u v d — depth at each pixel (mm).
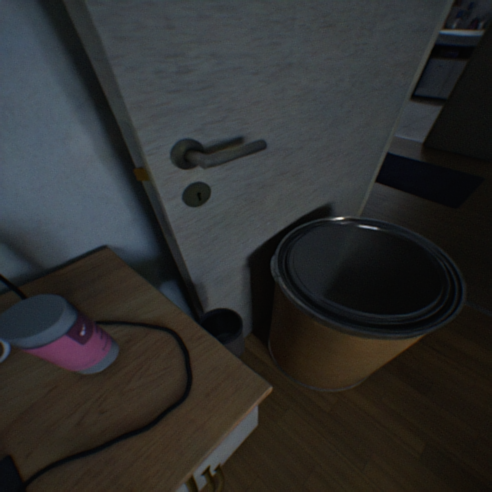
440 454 868
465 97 2260
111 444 327
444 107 2425
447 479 827
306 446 878
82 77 406
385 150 1149
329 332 597
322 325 590
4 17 329
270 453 864
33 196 454
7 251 478
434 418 938
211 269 631
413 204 1919
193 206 454
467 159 2469
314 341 673
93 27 248
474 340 1151
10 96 368
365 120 763
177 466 315
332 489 806
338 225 794
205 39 319
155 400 365
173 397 367
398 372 1050
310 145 627
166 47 294
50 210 486
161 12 274
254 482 816
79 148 459
